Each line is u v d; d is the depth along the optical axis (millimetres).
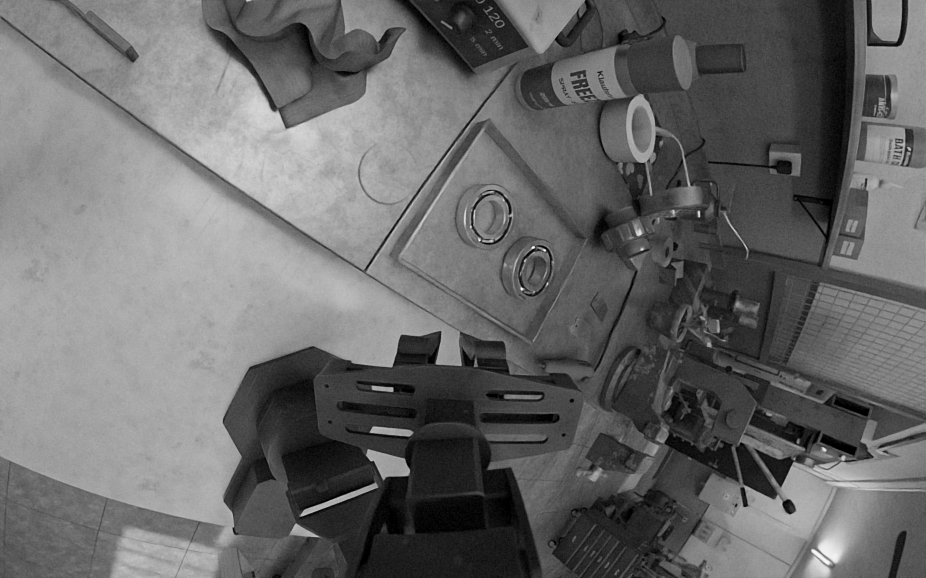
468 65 338
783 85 493
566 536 3013
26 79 148
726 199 914
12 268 178
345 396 172
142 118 191
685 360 961
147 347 282
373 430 483
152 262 273
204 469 339
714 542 4506
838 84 394
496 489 120
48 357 212
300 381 391
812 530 3375
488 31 274
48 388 213
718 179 869
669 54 233
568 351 602
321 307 397
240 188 254
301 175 283
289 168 275
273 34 184
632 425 704
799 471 4130
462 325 436
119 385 266
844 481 2868
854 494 2720
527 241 439
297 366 385
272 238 345
